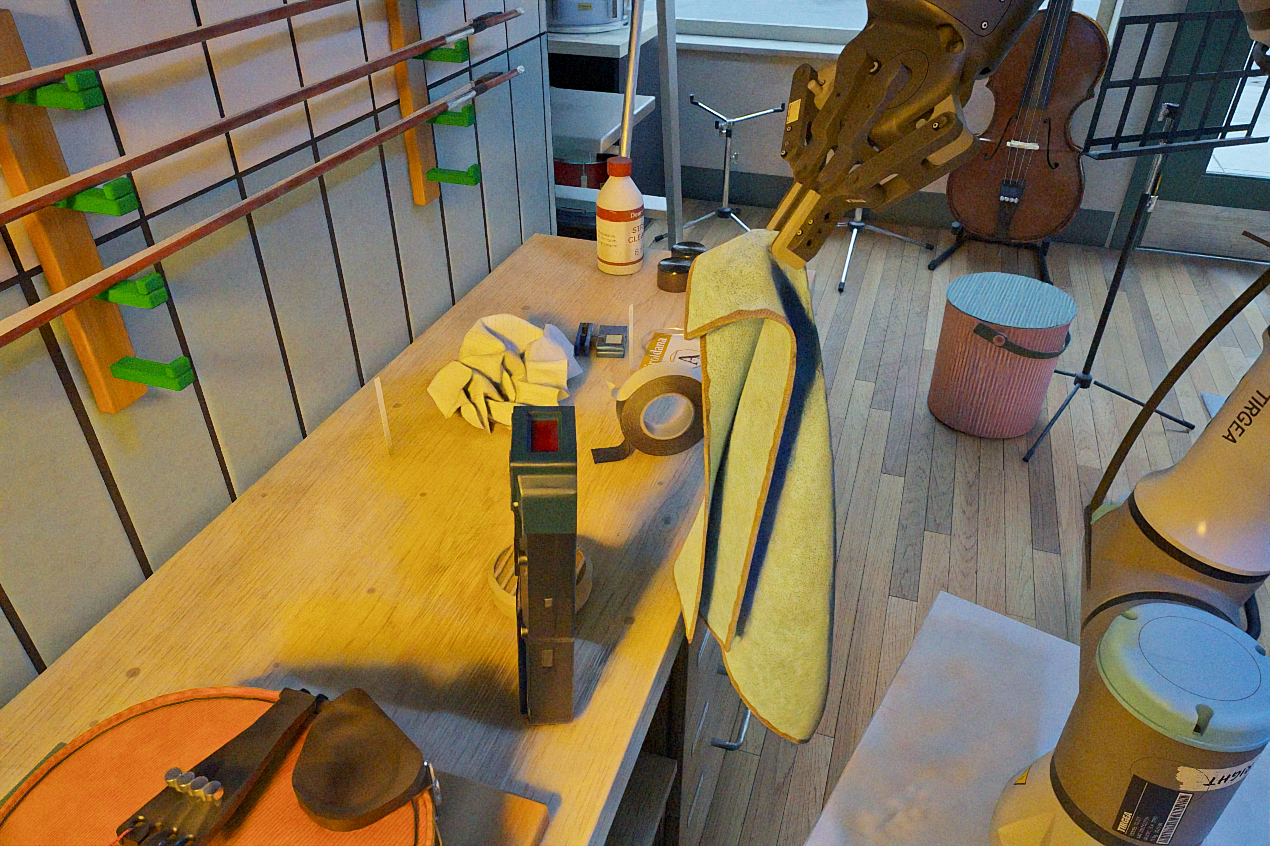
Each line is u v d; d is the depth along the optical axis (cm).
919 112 42.0
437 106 87.3
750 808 144.4
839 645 173.0
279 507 73.4
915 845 60.8
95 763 44.3
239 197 69.8
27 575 58.1
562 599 47.8
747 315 43.9
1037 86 285.0
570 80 359.1
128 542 65.6
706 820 142.8
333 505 73.6
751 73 343.1
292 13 66.1
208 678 58.7
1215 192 314.0
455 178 91.2
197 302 67.7
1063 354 267.9
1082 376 232.5
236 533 70.7
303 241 78.2
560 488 43.9
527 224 122.2
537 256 115.9
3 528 55.9
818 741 154.9
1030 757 66.6
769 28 345.4
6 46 48.9
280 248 75.6
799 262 46.7
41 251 53.9
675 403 86.6
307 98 69.3
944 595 80.5
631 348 89.2
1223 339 275.8
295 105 74.0
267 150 71.8
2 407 54.3
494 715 56.3
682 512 72.9
